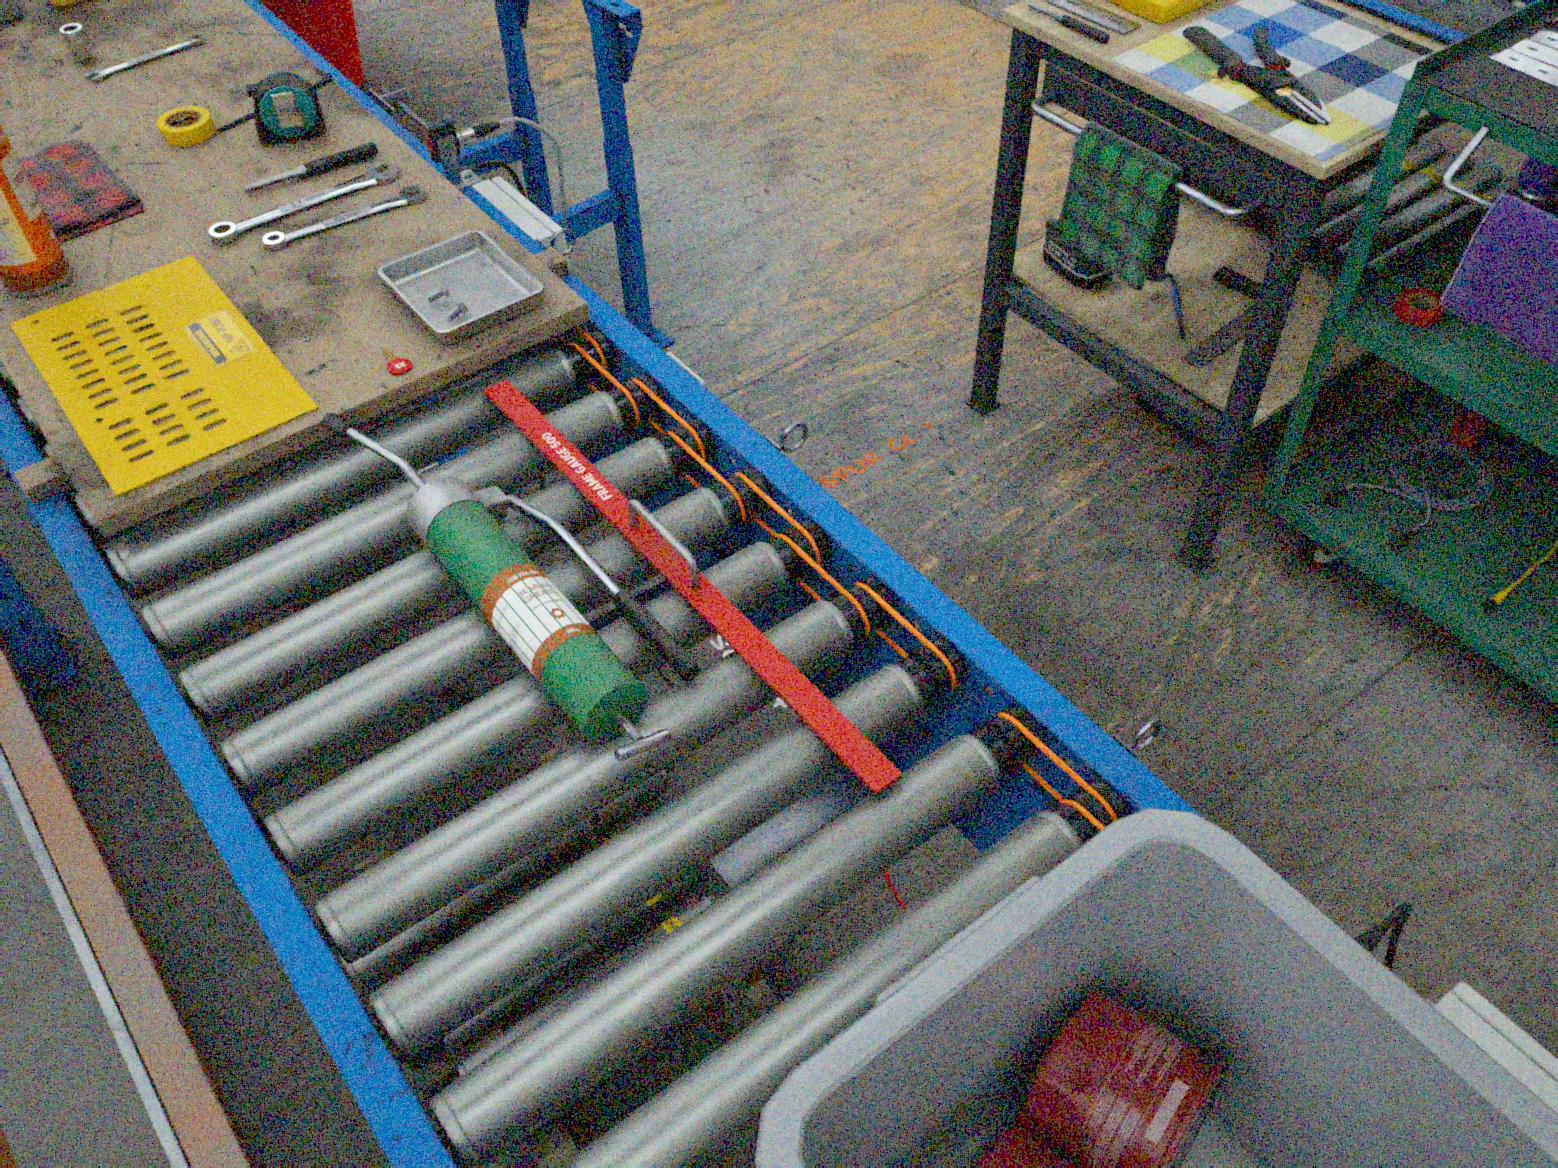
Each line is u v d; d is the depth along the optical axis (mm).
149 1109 1497
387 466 1209
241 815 944
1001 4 3670
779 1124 588
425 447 1224
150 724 999
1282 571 2222
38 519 1151
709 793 942
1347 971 633
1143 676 2077
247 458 1148
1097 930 713
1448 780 1937
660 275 2829
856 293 2773
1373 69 1819
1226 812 1908
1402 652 2100
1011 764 976
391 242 1361
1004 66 3428
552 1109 821
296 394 1195
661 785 1872
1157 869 700
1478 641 1914
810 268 2836
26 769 1390
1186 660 2097
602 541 1116
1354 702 2036
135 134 1519
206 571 2266
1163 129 1842
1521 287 1534
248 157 1480
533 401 1273
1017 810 1084
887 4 3682
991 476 2390
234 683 1029
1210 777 1948
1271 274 1813
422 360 1229
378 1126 794
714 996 1663
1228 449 2034
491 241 1320
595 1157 776
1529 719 2008
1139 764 959
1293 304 2225
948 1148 758
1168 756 1975
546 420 1209
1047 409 2512
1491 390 1729
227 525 1145
